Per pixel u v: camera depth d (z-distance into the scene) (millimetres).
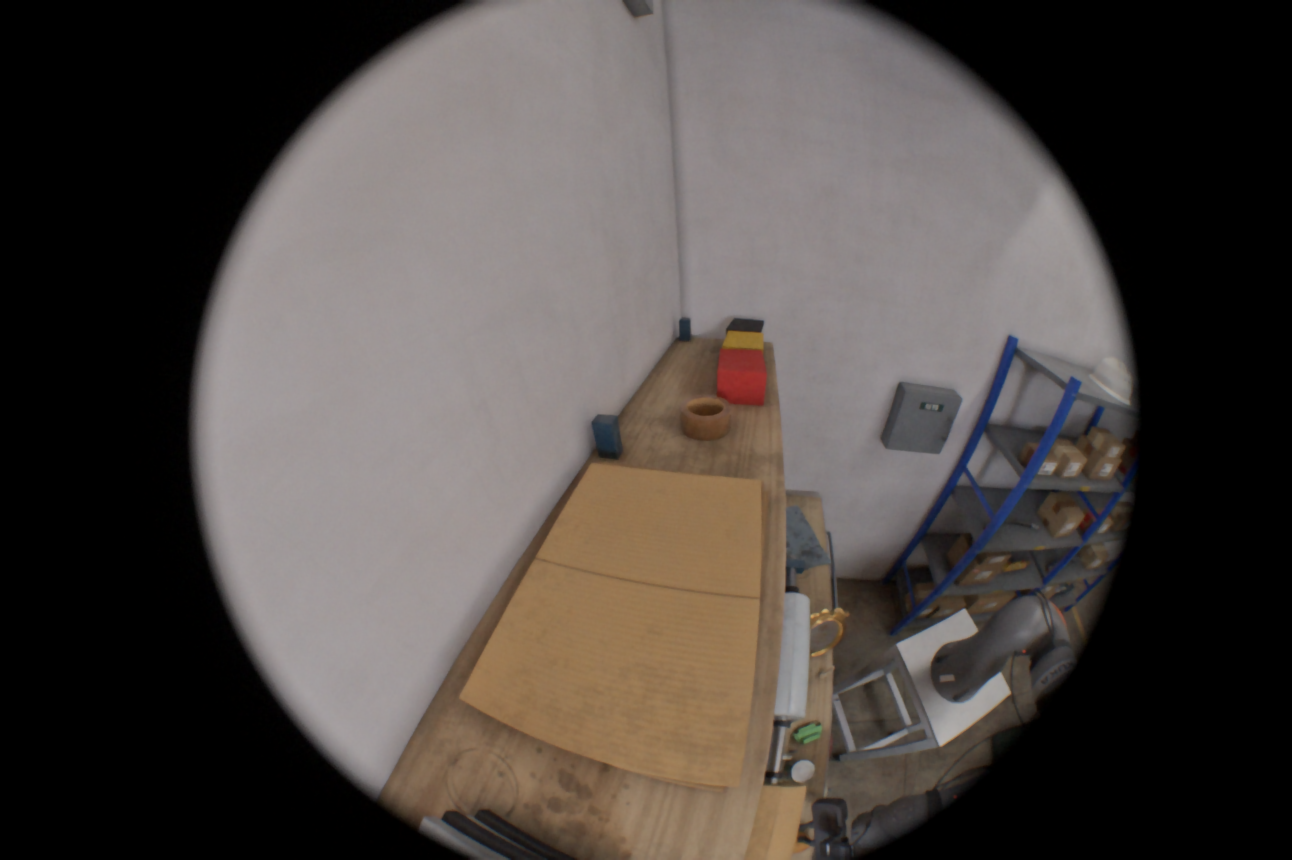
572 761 195
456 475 299
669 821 145
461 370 294
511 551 393
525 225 342
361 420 189
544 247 389
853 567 1812
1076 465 632
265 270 88
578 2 229
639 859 110
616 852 115
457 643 282
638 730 206
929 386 1076
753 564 355
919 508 1424
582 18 261
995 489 1187
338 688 126
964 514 1125
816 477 1500
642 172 665
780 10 440
